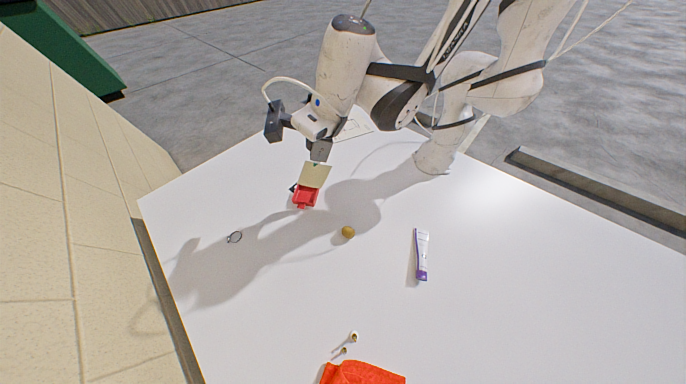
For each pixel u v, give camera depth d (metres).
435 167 0.671
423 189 0.659
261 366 0.395
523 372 0.375
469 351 0.397
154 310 0.504
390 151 0.785
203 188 0.700
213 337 0.428
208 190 0.693
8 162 0.486
